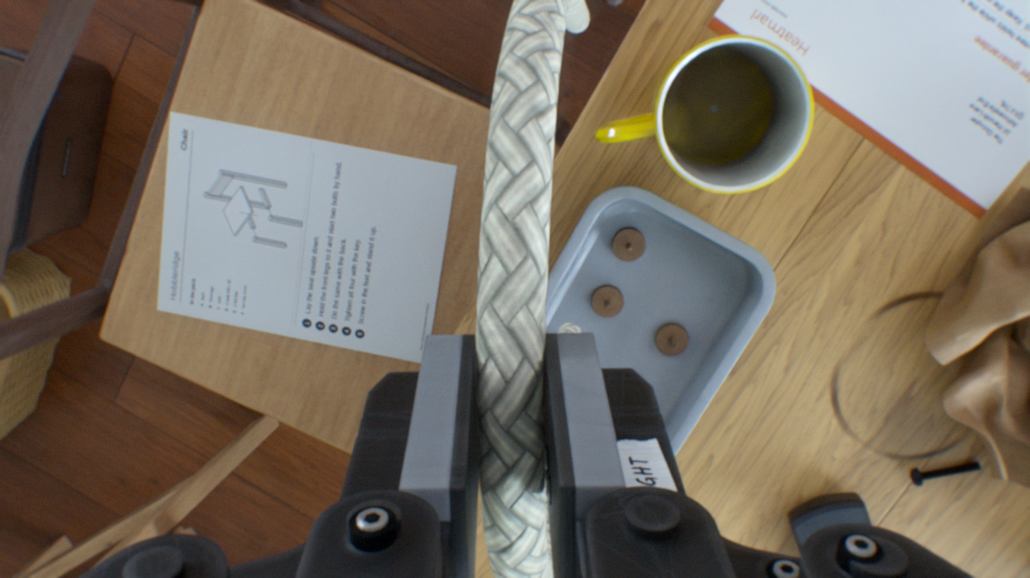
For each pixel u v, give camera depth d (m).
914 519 0.606
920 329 0.575
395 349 0.926
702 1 0.543
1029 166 0.542
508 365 0.112
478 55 1.299
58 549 1.561
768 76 0.533
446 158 0.871
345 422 0.954
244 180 0.901
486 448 0.118
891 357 0.581
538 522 0.124
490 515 0.123
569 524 0.090
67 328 0.928
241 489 1.525
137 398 1.508
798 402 0.597
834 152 0.555
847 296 0.575
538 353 0.113
